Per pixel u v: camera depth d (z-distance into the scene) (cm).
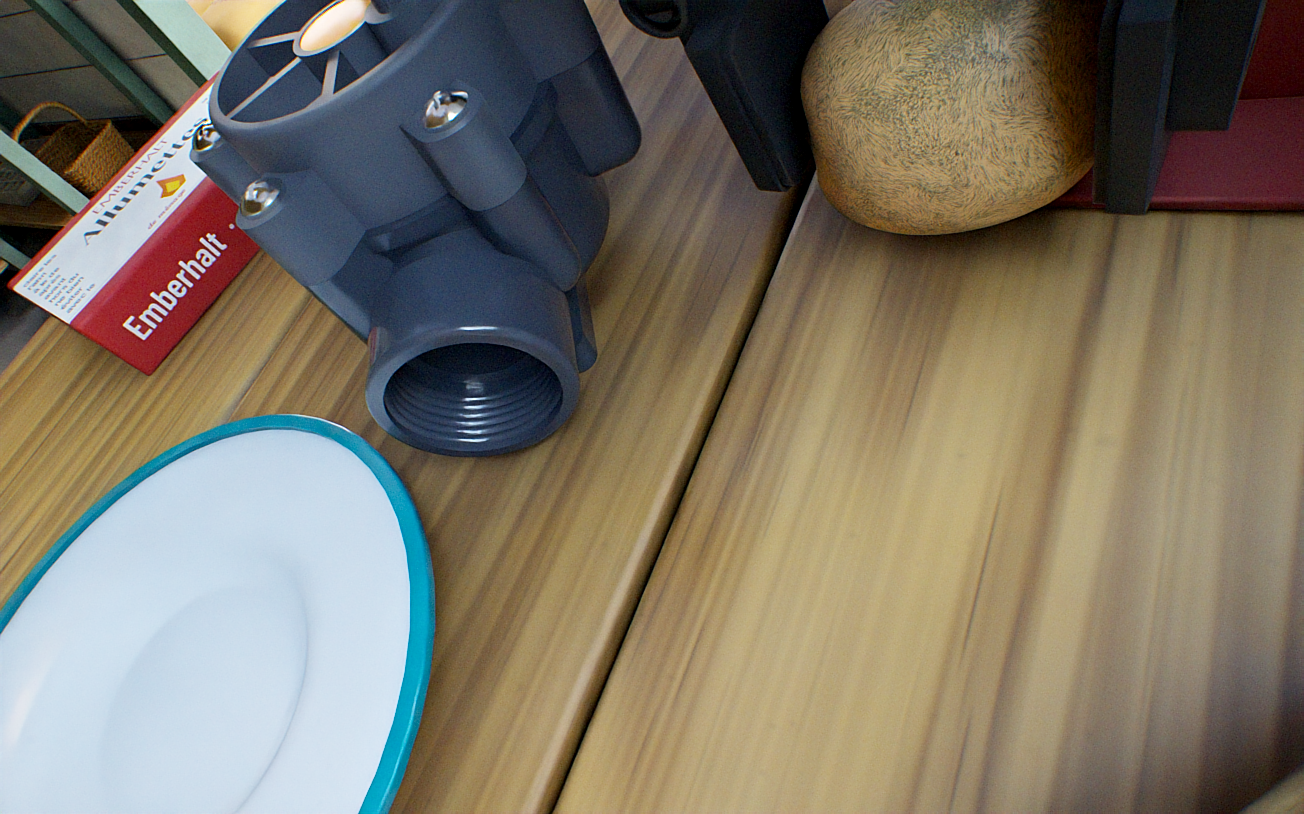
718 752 11.9
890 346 14.5
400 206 14.3
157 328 23.8
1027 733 10.5
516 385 16.6
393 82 12.7
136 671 17.0
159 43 196.7
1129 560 11.1
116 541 18.2
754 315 16.7
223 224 24.4
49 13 195.2
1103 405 12.4
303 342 21.9
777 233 17.3
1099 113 10.4
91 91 236.1
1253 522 10.8
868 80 12.0
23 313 246.1
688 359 16.2
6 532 22.7
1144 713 10.2
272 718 14.9
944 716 11.0
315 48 14.1
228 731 15.1
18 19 216.2
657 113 21.1
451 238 14.9
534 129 14.7
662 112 21.1
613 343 17.3
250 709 15.2
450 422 16.1
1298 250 12.6
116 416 23.7
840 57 12.3
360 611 14.3
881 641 11.9
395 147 13.4
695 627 13.1
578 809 12.3
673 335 16.7
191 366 23.6
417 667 12.9
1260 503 10.9
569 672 13.6
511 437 16.0
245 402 21.5
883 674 11.6
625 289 18.0
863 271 15.7
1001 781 10.4
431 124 12.4
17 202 245.6
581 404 16.7
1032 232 14.6
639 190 19.7
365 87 12.6
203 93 28.1
